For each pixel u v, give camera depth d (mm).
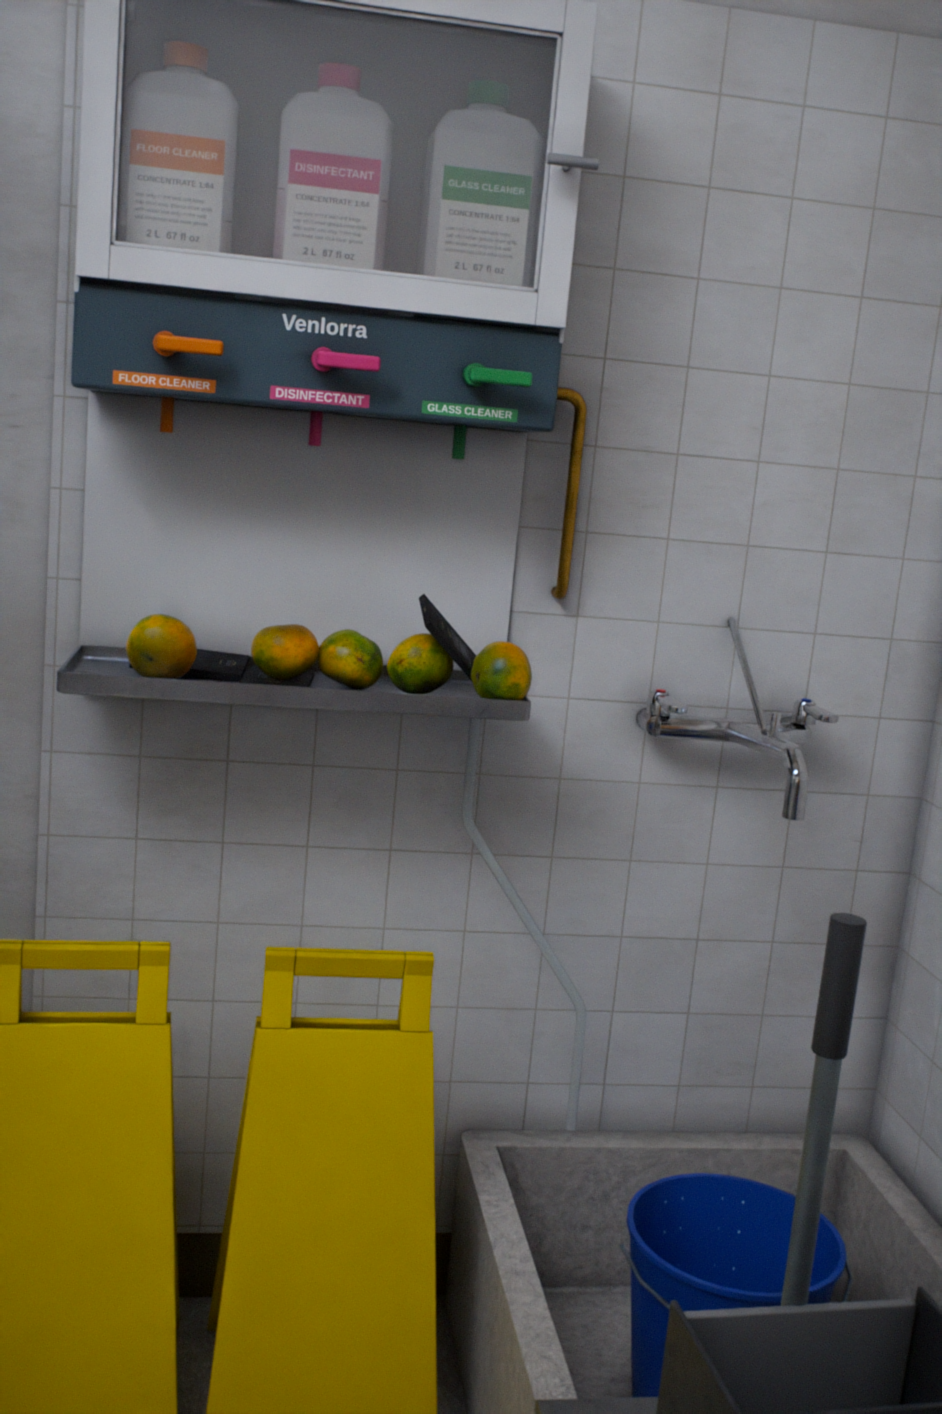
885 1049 1998
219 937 1827
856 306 1787
